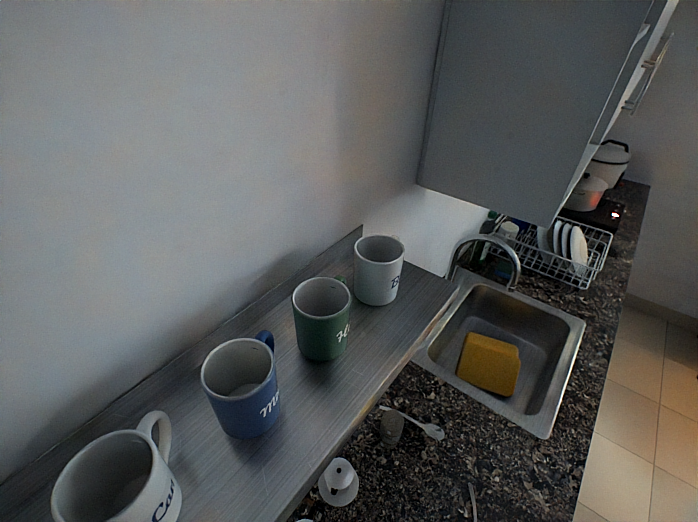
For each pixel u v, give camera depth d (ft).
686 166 6.563
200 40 1.083
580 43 1.789
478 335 4.488
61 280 1.045
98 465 1.105
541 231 4.639
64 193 0.964
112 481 1.175
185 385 1.556
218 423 1.428
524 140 2.161
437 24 2.117
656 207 7.136
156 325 1.381
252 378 1.523
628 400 6.477
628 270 4.919
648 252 7.598
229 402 1.187
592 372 3.633
